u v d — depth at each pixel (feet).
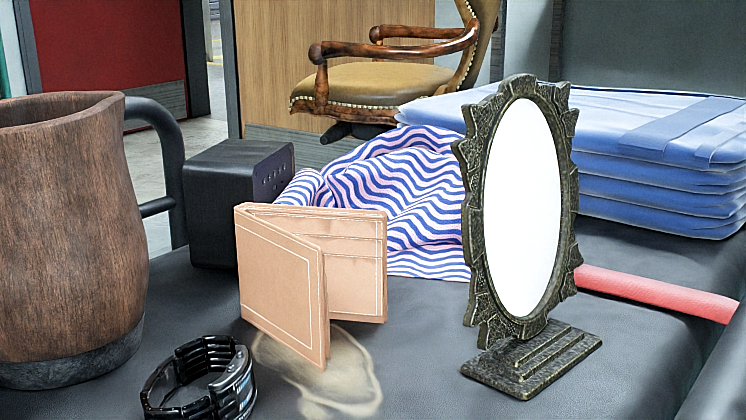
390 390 1.581
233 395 1.429
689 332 1.859
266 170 2.140
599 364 1.674
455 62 11.690
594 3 10.184
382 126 7.908
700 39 9.521
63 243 1.497
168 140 2.568
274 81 10.759
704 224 2.377
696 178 2.334
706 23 9.430
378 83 7.179
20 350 1.531
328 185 2.410
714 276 2.144
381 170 2.388
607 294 2.018
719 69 9.485
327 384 1.605
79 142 1.491
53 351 1.547
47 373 1.570
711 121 2.684
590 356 1.708
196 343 1.612
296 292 1.666
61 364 1.569
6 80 6.798
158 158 12.791
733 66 9.380
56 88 13.124
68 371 1.585
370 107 7.080
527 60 10.977
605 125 2.624
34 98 1.703
